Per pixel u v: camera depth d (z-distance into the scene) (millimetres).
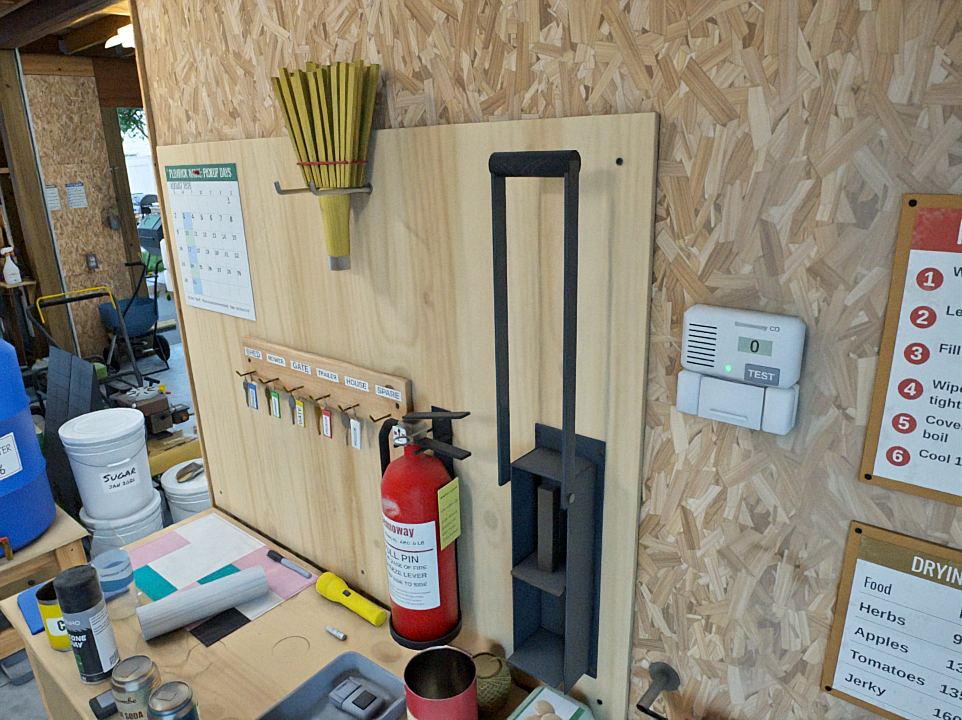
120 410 2740
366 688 1029
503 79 806
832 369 649
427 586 991
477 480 1001
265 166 1142
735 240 678
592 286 786
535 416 895
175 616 1174
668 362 762
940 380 585
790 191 632
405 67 900
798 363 650
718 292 704
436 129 877
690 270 717
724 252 688
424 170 909
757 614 771
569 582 841
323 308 1138
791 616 743
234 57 1142
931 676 653
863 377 632
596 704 962
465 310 927
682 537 810
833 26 573
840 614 700
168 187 1379
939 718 657
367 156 974
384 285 1022
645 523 840
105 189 5540
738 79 635
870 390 631
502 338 789
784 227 644
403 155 927
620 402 803
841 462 666
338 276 1090
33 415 4211
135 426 2587
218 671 1100
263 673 1094
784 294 660
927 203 558
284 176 1114
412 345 1017
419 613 1005
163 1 1242
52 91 5097
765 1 602
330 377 1148
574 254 701
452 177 880
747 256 674
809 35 587
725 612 798
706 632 823
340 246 1000
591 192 755
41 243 4849
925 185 560
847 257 615
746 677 802
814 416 672
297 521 1391
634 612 889
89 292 5587
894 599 659
